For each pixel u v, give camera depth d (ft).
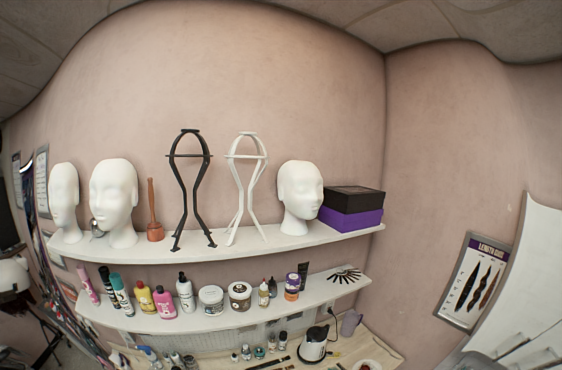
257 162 2.399
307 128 2.599
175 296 2.221
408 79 2.648
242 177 2.354
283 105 2.398
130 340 1.808
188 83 1.879
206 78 1.950
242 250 1.833
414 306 2.519
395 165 3.143
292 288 2.378
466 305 1.510
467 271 1.714
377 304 3.334
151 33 1.509
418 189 2.716
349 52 2.672
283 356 2.822
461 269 1.830
